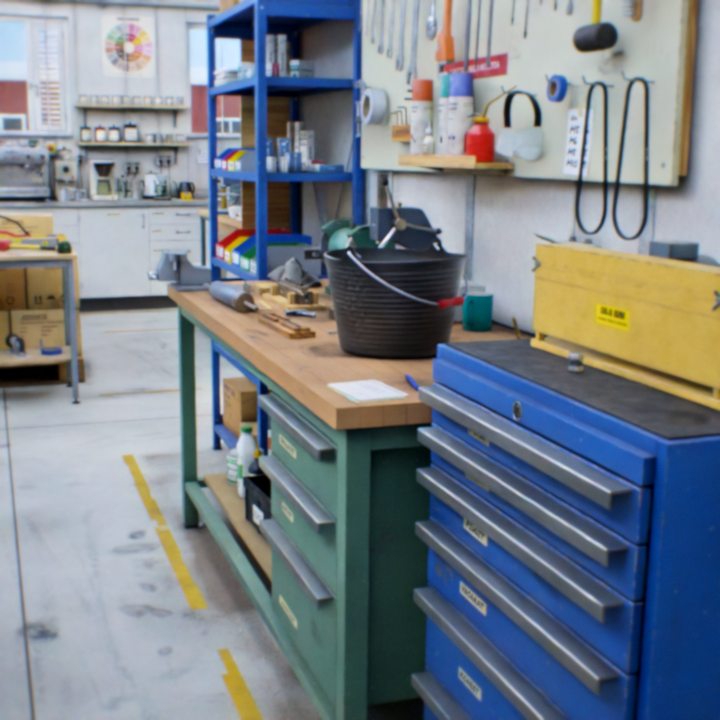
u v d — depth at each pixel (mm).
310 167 4003
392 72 3469
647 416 1390
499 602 1617
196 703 2591
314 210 4540
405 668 2175
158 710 2555
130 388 6013
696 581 1329
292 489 2269
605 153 2235
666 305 1514
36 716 2517
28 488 4220
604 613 1339
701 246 2087
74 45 8940
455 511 1840
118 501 4079
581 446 1429
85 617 3061
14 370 6358
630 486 1322
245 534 3186
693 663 1353
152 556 3531
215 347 4654
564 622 1499
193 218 8942
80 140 9104
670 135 2083
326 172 3922
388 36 3485
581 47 2241
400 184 3586
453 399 1786
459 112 2822
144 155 9307
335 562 2086
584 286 1711
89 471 4454
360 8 3762
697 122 2076
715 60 2013
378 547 2101
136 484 4287
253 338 2618
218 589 3272
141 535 3722
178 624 3025
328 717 2201
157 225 8853
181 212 8899
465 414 1698
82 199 8666
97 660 2802
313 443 2076
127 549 3589
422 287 2318
